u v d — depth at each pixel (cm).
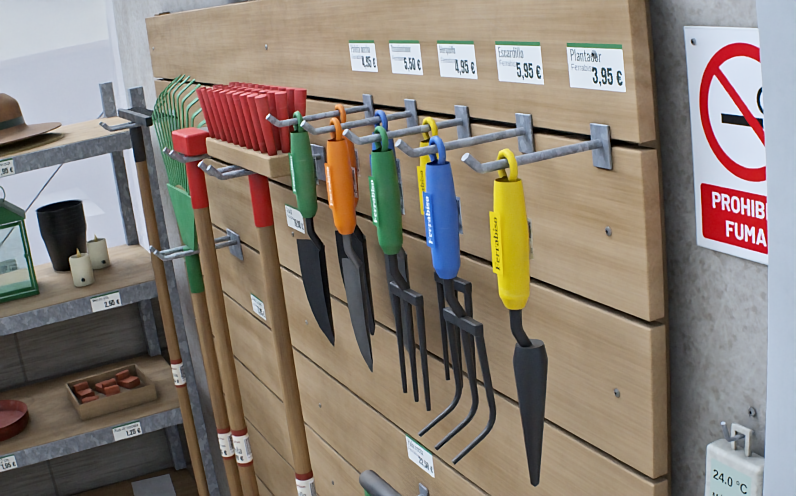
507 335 103.7
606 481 92.3
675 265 83.4
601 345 88.4
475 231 104.9
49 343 283.9
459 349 106.5
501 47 91.9
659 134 81.1
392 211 98.3
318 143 140.2
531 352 81.0
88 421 251.1
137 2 249.9
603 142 80.9
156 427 252.6
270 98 125.6
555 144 87.8
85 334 288.6
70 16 277.6
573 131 84.9
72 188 288.3
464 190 105.0
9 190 279.5
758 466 75.5
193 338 275.0
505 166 77.3
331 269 147.0
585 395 92.6
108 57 285.5
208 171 137.6
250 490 171.0
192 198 157.3
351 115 127.4
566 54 83.1
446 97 103.8
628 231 81.1
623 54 76.2
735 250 75.7
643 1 74.7
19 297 243.5
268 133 123.4
